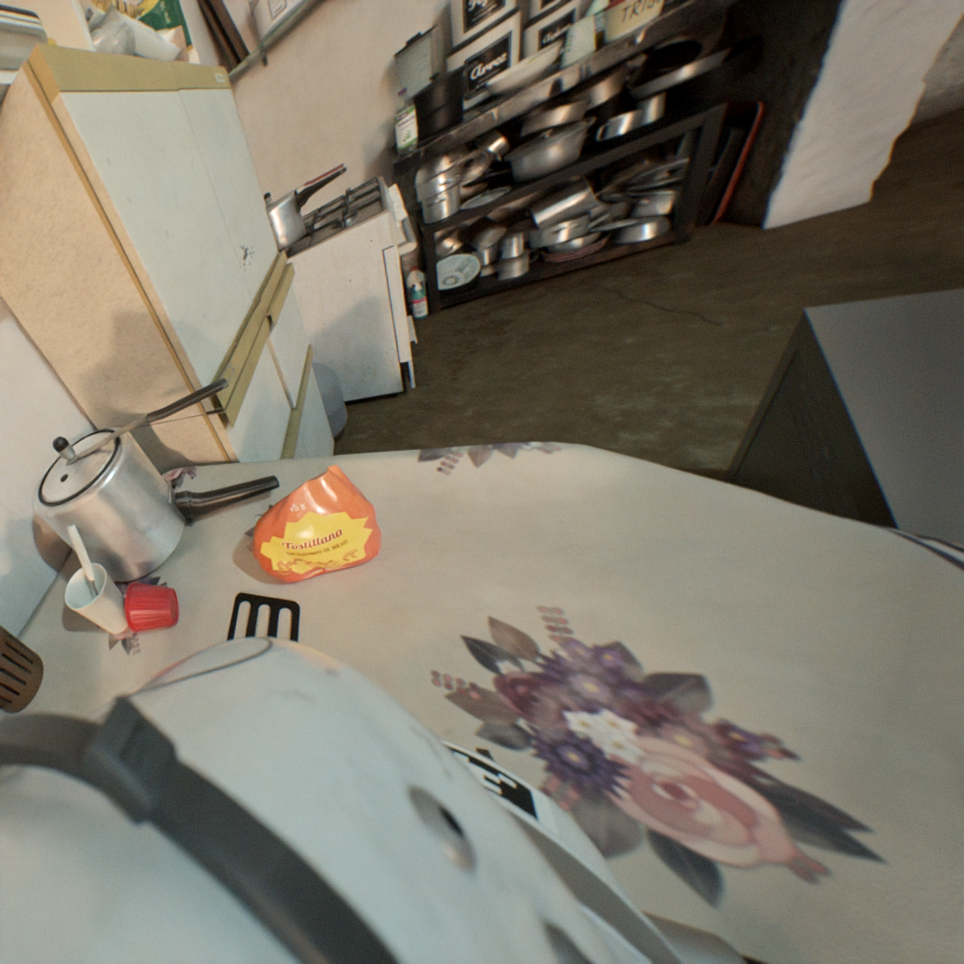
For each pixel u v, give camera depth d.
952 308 0.479
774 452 0.607
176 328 0.534
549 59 1.271
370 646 0.348
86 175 0.438
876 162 1.094
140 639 0.497
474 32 1.424
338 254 1.318
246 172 0.916
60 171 0.445
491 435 1.226
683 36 1.342
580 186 1.492
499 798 0.081
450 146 1.448
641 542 0.300
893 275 0.956
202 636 0.450
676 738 0.225
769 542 0.262
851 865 0.175
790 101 1.123
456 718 0.281
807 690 0.214
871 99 1.035
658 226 1.416
